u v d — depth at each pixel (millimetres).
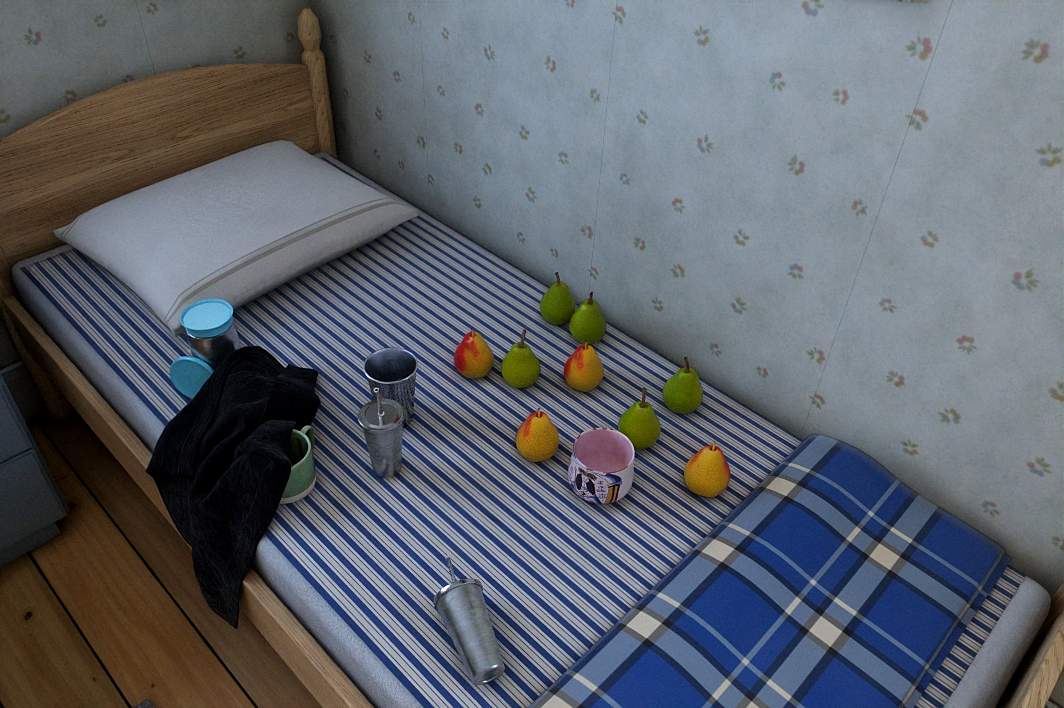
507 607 1154
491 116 1755
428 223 1903
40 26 1645
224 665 1562
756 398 1574
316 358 1535
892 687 1068
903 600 1165
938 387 1289
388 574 1187
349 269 1754
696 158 1423
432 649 1101
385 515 1267
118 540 1762
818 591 1169
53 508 1676
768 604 1143
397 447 1284
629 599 1172
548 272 1854
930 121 1119
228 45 1942
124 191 1857
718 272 1502
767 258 1411
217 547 1282
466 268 1772
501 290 1717
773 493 1295
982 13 1017
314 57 2028
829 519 1253
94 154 1771
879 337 1324
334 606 1145
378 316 1637
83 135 1736
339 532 1239
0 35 1604
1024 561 1319
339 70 2091
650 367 1551
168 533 1780
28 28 1632
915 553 1226
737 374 1582
